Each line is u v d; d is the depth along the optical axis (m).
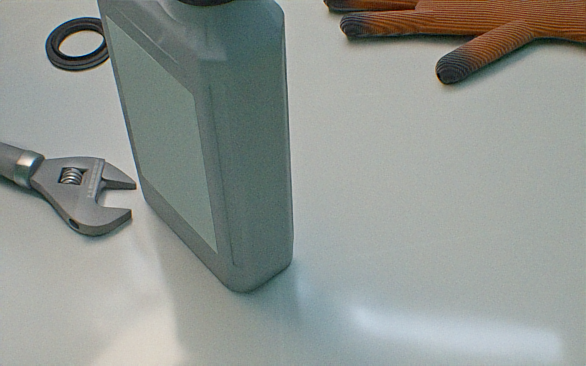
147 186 0.593
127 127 0.562
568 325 0.548
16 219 0.615
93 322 0.563
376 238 0.595
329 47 0.708
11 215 0.618
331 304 0.565
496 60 0.693
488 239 0.590
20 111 0.679
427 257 0.584
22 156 0.617
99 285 0.580
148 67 0.476
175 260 0.590
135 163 0.590
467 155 0.635
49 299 0.575
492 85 0.676
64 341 0.555
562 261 0.577
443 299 0.564
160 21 0.433
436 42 0.707
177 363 0.544
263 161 0.484
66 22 0.730
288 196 0.523
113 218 0.600
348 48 0.706
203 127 0.458
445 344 0.544
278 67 0.443
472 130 0.649
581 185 0.615
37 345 0.554
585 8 0.695
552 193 0.612
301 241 0.595
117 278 0.583
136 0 0.444
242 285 0.564
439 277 0.574
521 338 0.544
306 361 0.541
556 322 0.550
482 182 0.620
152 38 0.450
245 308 0.566
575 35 0.688
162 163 0.543
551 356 0.536
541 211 0.603
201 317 0.563
